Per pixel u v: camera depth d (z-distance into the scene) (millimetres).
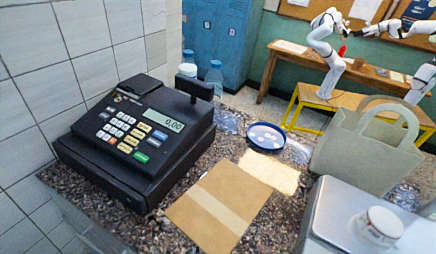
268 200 702
